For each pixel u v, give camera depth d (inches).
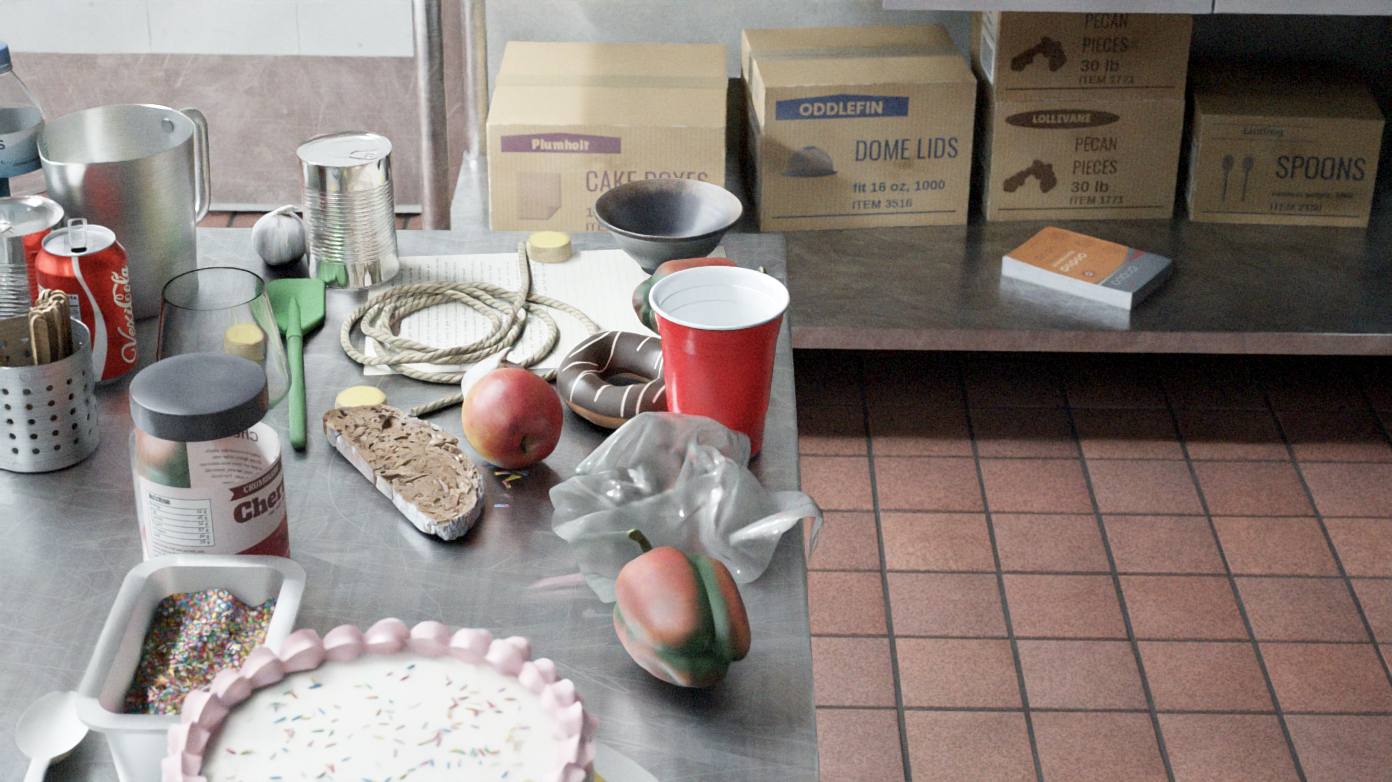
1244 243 140.46
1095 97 139.49
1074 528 129.24
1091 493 132.85
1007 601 122.84
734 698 54.81
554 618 57.71
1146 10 121.38
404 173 163.82
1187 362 147.34
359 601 58.30
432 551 60.40
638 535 55.65
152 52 159.76
